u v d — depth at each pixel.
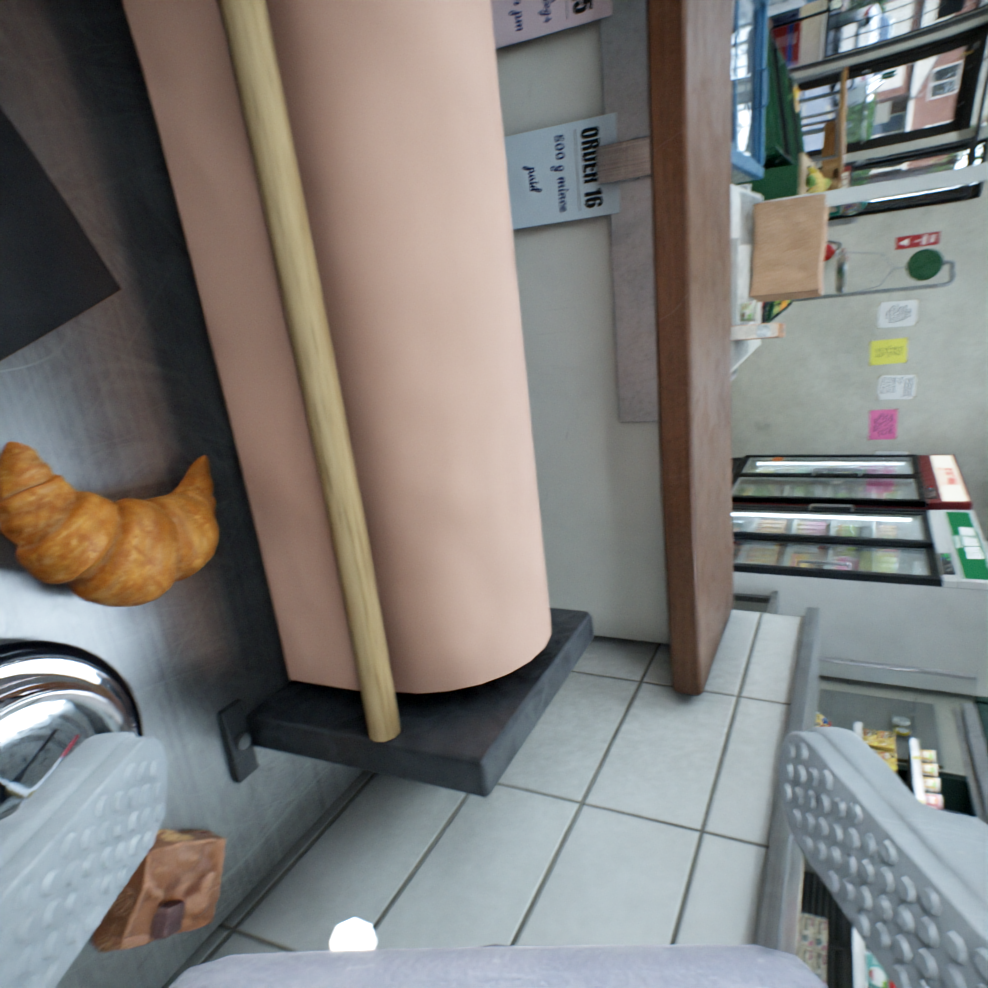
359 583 0.454
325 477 0.433
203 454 0.502
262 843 0.569
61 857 0.099
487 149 0.444
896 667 3.310
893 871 0.100
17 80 0.395
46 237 0.395
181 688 0.494
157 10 0.405
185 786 0.501
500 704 0.515
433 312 0.437
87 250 0.415
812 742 0.123
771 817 0.592
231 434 0.523
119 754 0.117
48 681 0.387
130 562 0.400
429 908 0.542
